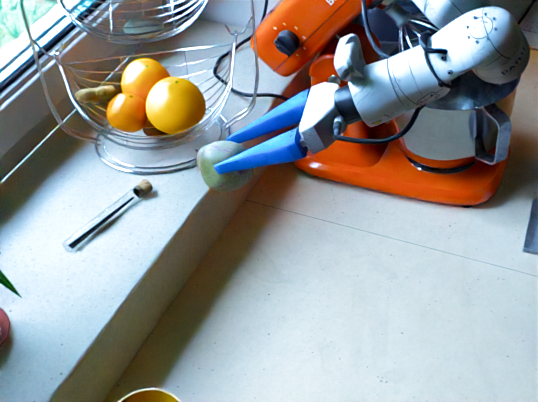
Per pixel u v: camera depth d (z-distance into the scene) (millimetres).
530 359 1280
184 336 1350
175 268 1376
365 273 1422
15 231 1371
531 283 1386
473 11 1056
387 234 1485
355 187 1579
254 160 1155
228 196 1498
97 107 1491
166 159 1480
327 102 1138
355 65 1094
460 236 1471
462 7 1097
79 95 1435
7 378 1163
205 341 1340
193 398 1265
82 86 1604
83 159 1494
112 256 1317
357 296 1387
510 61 1055
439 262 1430
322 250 1467
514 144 1640
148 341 1347
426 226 1494
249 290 1411
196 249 1431
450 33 1065
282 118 1222
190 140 1420
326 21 1423
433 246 1458
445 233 1479
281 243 1485
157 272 1321
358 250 1462
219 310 1384
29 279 1293
